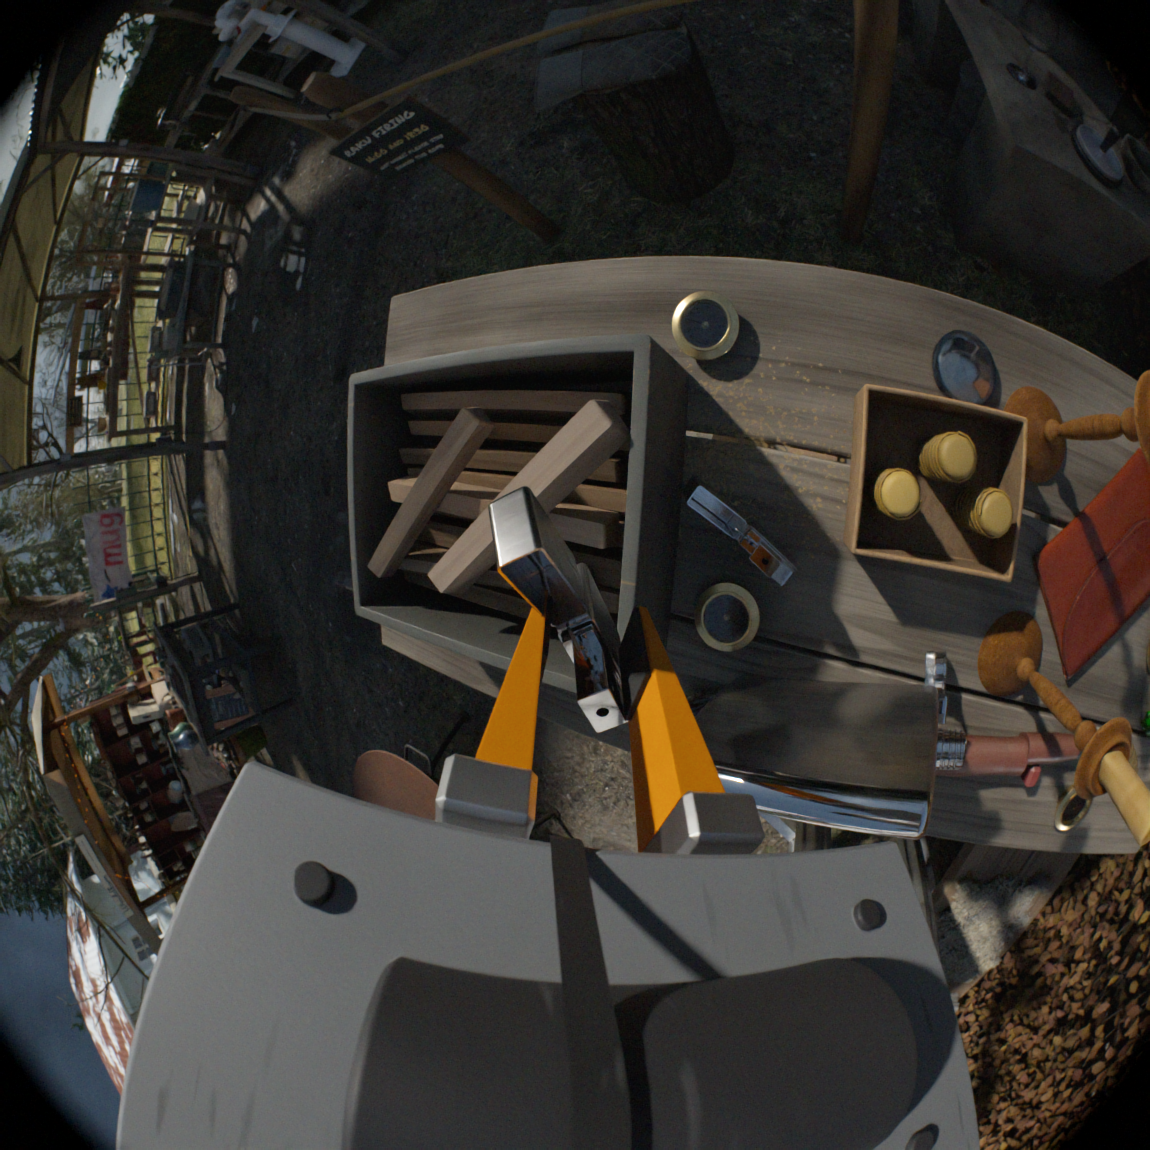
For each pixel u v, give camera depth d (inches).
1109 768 2.94
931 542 8.60
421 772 48.08
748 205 35.14
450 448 10.38
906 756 5.93
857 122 15.56
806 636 10.73
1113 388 4.71
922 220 26.69
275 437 82.98
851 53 21.96
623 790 56.76
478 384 12.99
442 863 2.11
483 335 13.48
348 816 2.15
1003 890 18.95
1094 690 6.26
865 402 7.72
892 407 8.47
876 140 16.16
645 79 20.45
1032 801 7.56
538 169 44.27
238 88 21.98
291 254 71.88
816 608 10.49
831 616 10.33
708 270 9.93
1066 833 6.67
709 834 2.89
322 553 79.70
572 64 21.68
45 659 125.19
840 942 2.00
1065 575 6.51
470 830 2.37
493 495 11.41
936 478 7.56
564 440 8.69
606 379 11.41
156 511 164.21
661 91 22.24
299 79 65.09
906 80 20.16
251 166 72.42
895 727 6.72
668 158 30.94
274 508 87.74
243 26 27.43
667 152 30.04
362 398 12.28
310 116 22.24
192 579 126.90
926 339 7.72
